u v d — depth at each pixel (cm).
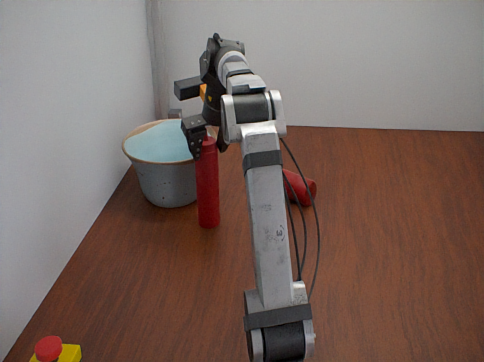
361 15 164.2
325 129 176.7
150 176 134.7
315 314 107.1
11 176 99.8
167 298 111.9
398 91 171.0
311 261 120.7
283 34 169.2
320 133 174.3
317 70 171.9
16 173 101.3
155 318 107.2
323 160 159.4
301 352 80.4
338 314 107.0
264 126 84.3
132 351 100.5
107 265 121.2
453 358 97.9
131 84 157.6
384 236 127.9
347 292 112.2
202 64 111.0
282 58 172.0
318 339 101.8
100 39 135.7
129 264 121.3
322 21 166.3
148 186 137.3
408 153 161.7
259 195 81.0
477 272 116.9
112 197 144.8
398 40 165.4
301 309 80.3
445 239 126.6
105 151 140.6
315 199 141.9
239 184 149.0
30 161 105.8
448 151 162.1
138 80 163.3
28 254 106.3
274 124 85.1
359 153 162.5
